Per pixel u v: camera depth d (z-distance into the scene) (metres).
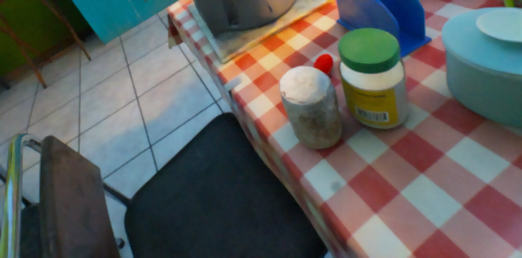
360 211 0.311
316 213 0.359
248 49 0.601
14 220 0.383
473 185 0.296
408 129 0.357
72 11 2.758
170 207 0.687
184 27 0.781
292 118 0.370
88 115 1.833
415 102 0.380
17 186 0.432
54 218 0.422
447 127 0.344
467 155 0.317
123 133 1.580
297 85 0.365
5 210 0.397
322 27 0.566
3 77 2.704
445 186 0.303
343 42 0.357
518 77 0.284
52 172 0.499
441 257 0.266
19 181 0.443
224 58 0.592
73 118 1.869
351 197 0.324
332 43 0.522
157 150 1.395
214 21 0.662
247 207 0.621
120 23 2.531
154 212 0.694
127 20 2.546
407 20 0.457
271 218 0.587
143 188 0.762
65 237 0.408
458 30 0.341
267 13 0.625
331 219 0.316
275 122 0.437
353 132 0.379
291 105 0.352
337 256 0.370
